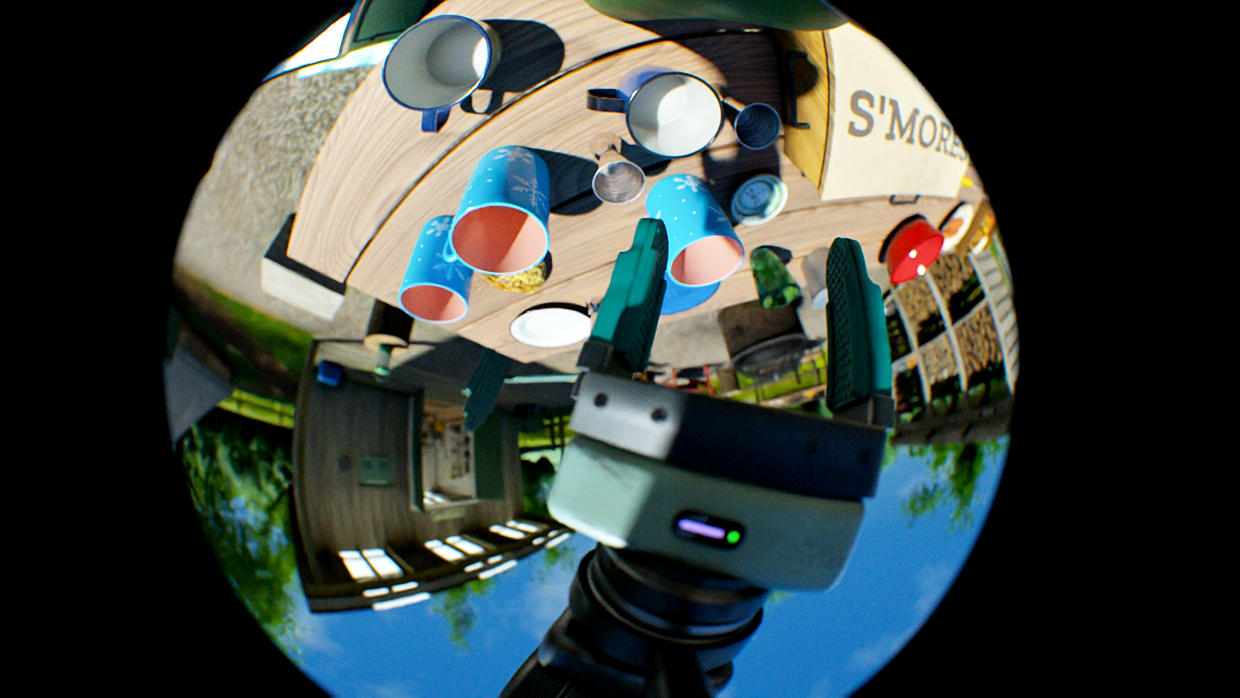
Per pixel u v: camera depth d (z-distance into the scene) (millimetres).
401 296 266
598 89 150
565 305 554
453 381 3442
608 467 66
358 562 1841
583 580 64
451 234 194
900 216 216
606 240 381
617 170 225
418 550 2892
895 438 1690
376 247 299
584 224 346
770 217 298
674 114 186
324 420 2394
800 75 79
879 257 361
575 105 180
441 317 330
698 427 61
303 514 1062
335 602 784
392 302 440
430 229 275
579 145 227
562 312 552
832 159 126
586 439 73
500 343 699
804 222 321
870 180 124
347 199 201
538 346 745
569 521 65
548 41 106
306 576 870
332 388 2485
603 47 117
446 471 7292
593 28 96
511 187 185
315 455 2091
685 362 3641
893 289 1576
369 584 1315
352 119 109
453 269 272
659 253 110
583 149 233
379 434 3237
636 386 72
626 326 92
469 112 164
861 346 53
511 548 3412
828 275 82
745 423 56
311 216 189
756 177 235
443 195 257
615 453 68
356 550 2048
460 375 3223
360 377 2906
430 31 54
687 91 155
